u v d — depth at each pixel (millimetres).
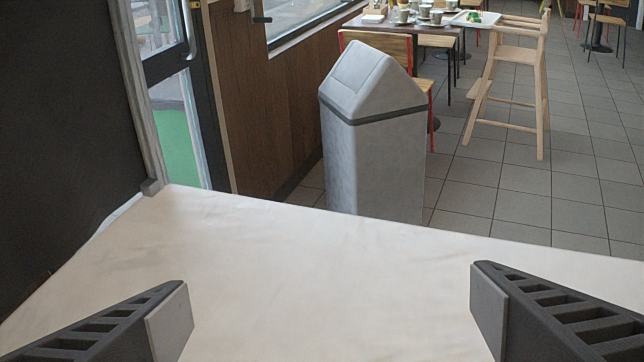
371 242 755
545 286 97
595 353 61
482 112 3225
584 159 2710
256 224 816
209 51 1740
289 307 644
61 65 695
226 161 1999
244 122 2027
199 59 1710
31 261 695
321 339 592
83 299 667
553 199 2367
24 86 622
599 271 650
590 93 3668
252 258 738
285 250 751
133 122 879
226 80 1846
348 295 657
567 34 5473
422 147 2028
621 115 3267
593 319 74
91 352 77
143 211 871
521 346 88
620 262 660
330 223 806
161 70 1531
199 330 613
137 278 707
